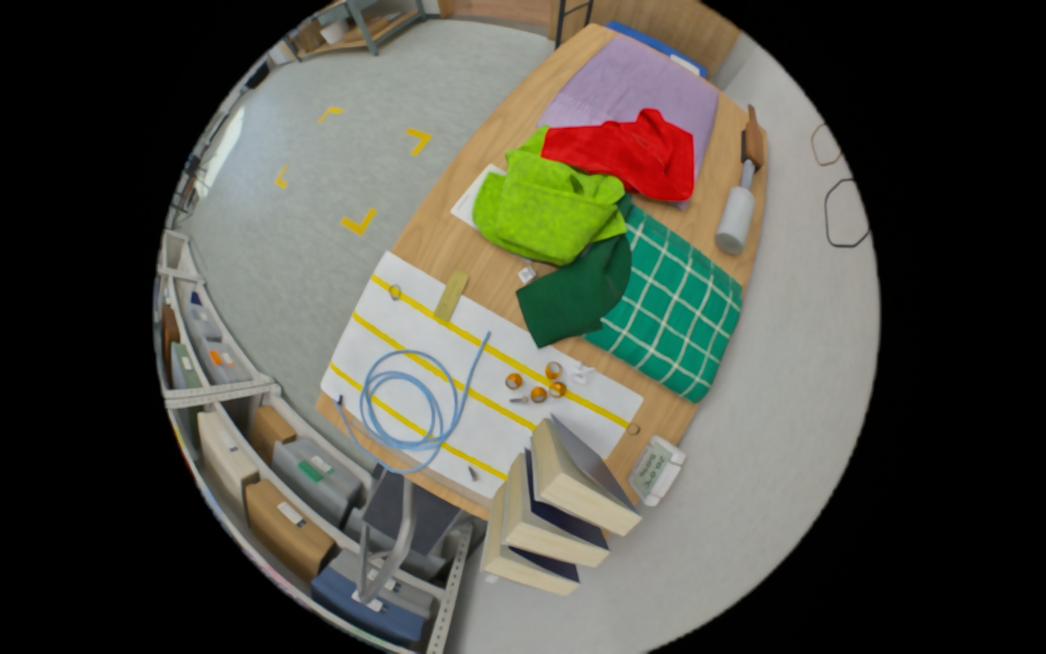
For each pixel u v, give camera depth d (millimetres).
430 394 406
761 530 156
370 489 837
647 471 362
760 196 436
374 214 1197
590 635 214
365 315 415
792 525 107
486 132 438
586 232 358
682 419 410
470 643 377
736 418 330
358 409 409
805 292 278
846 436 97
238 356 1044
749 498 215
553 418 384
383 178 1209
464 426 409
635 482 373
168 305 605
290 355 1158
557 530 237
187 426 478
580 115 432
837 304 196
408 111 1235
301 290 1177
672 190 399
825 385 182
